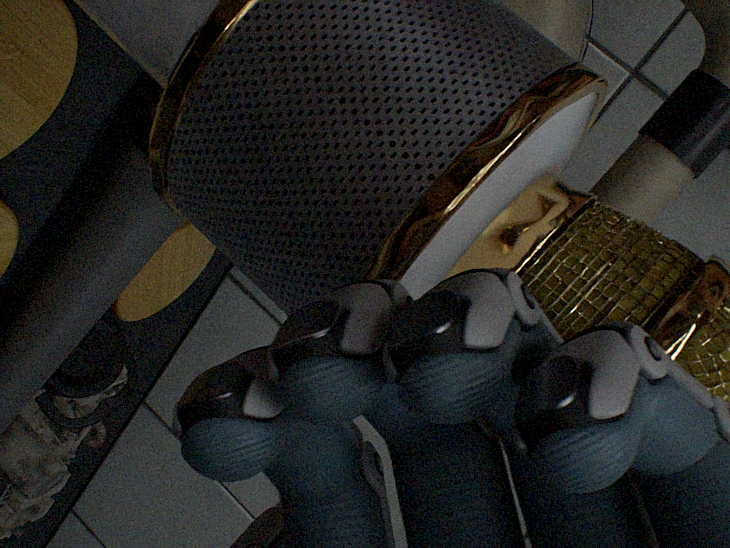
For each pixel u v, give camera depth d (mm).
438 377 88
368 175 147
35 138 379
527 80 150
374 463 138
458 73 148
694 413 101
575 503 114
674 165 320
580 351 92
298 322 101
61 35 330
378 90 147
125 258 409
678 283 153
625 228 160
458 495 126
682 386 101
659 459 102
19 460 534
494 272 109
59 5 318
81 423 502
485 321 91
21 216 413
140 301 565
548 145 157
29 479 531
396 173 145
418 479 129
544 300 155
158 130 166
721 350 146
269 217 158
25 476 532
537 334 108
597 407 82
